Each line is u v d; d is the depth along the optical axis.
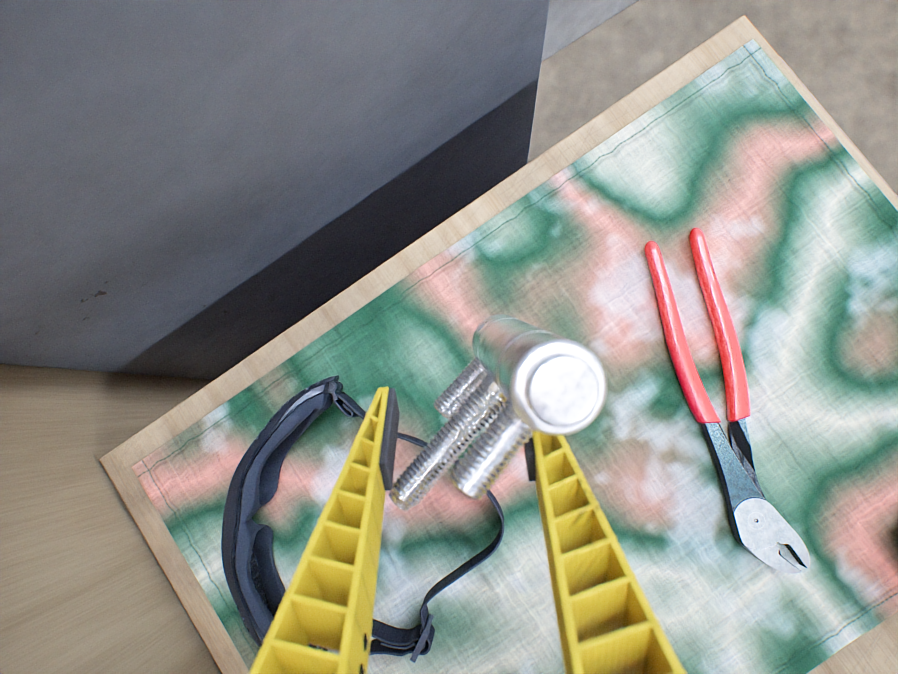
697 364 0.360
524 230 0.378
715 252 0.366
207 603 0.372
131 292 0.376
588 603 0.120
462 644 0.355
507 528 0.360
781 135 0.370
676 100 0.378
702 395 0.347
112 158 0.266
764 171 0.369
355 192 0.442
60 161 0.250
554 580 0.130
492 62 0.395
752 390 0.356
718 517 0.350
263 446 0.328
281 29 0.260
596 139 0.381
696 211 0.370
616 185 0.376
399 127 0.397
